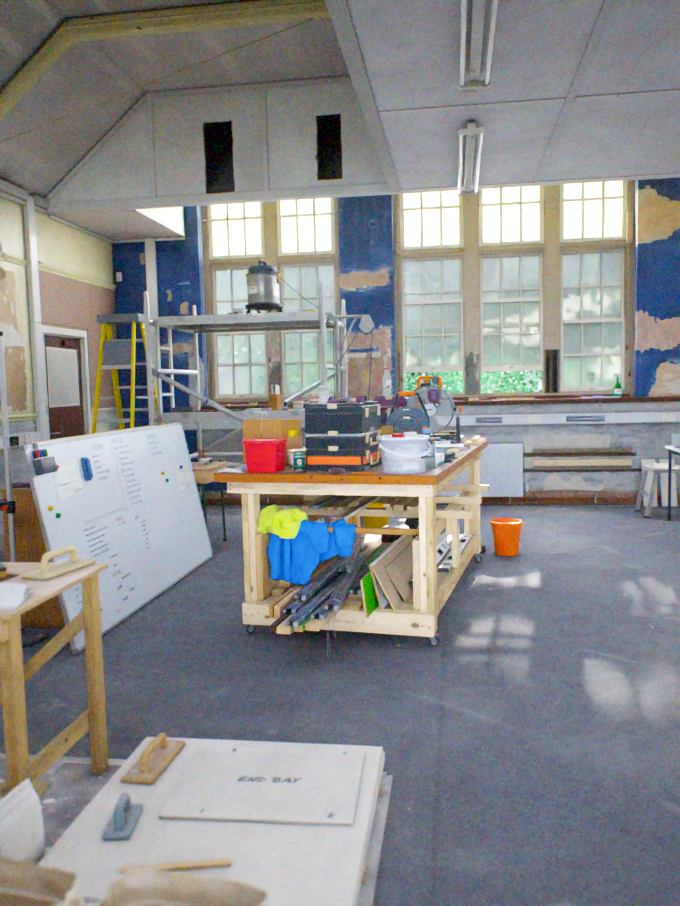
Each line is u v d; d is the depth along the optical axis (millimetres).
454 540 5004
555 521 7903
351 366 9146
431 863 2329
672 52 4348
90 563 2893
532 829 2493
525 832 2477
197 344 8968
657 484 8775
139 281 9418
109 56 6744
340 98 7324
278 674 3886
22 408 7438
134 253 9395
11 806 2174
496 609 4905
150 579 5341
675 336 8603
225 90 7461
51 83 6515
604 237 8763
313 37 6470
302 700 3558
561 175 6911
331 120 8509
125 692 3701
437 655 4103
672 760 2920
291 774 2630
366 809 2428
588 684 3665
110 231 8880
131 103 7556
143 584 5220
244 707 3495
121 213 7989
